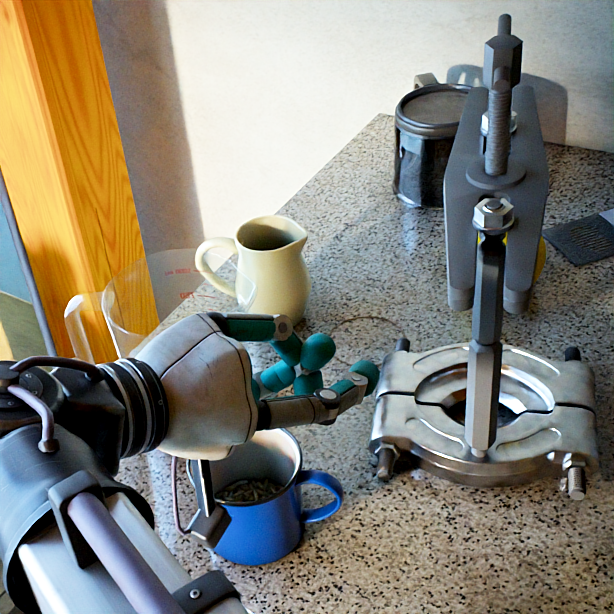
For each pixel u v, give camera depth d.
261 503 0.718
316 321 0.977
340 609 0.727
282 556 0.767
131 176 1.660
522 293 0.588
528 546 0.735
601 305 0.913
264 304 0.944
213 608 0.412
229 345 0.604
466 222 0.648
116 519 0.470
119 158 1.494
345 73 1.260
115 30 1.479
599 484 0.764
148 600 0.378
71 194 1.436
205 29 1.365
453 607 0.710
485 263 0.653
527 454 0.764
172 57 1.437
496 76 0.617
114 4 1.448
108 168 1.482
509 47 0.615
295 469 0.738
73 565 0.455
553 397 0.803
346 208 1.114
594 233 0.989
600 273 0.947
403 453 0.814
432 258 1.015
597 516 0.743
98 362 1.657
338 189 1.146
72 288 1.570
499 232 0.631
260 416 0.609
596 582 0.702
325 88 1.294
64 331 1.668
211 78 1.412
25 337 2.240
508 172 0.675
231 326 0.637
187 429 0.601
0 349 2.358
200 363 0.600
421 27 1.153
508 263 0.609
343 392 0.637
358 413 0.872
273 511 0.732
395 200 1.107
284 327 0.658
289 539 0.761
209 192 1.559
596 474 0.772
